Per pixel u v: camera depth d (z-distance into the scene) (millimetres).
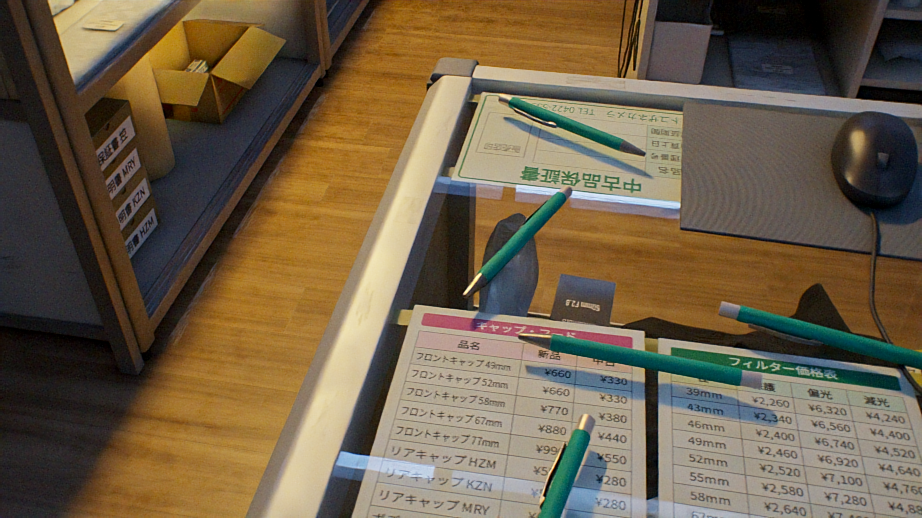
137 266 1848
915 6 1778
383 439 466
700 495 439
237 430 1608
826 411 483
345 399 475
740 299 1900
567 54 2836
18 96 1371
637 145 702
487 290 764
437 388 495
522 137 711
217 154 2196
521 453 460
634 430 472
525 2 3167
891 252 577
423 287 777
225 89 2312
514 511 432
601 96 759
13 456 1559
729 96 746
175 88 2197
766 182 641
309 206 2165
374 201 2183
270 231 2084
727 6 2328
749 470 452
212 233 1966
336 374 490
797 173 651
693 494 440
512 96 765
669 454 460
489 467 452
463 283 933
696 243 2055
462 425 474
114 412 1641
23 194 1509
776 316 517
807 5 2335
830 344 508
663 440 467
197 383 1699
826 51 2117
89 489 1505
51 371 1722
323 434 456
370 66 2762
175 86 2201
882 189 607
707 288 1928
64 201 1441
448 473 449
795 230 595
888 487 444
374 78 2699
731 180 643
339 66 2761
